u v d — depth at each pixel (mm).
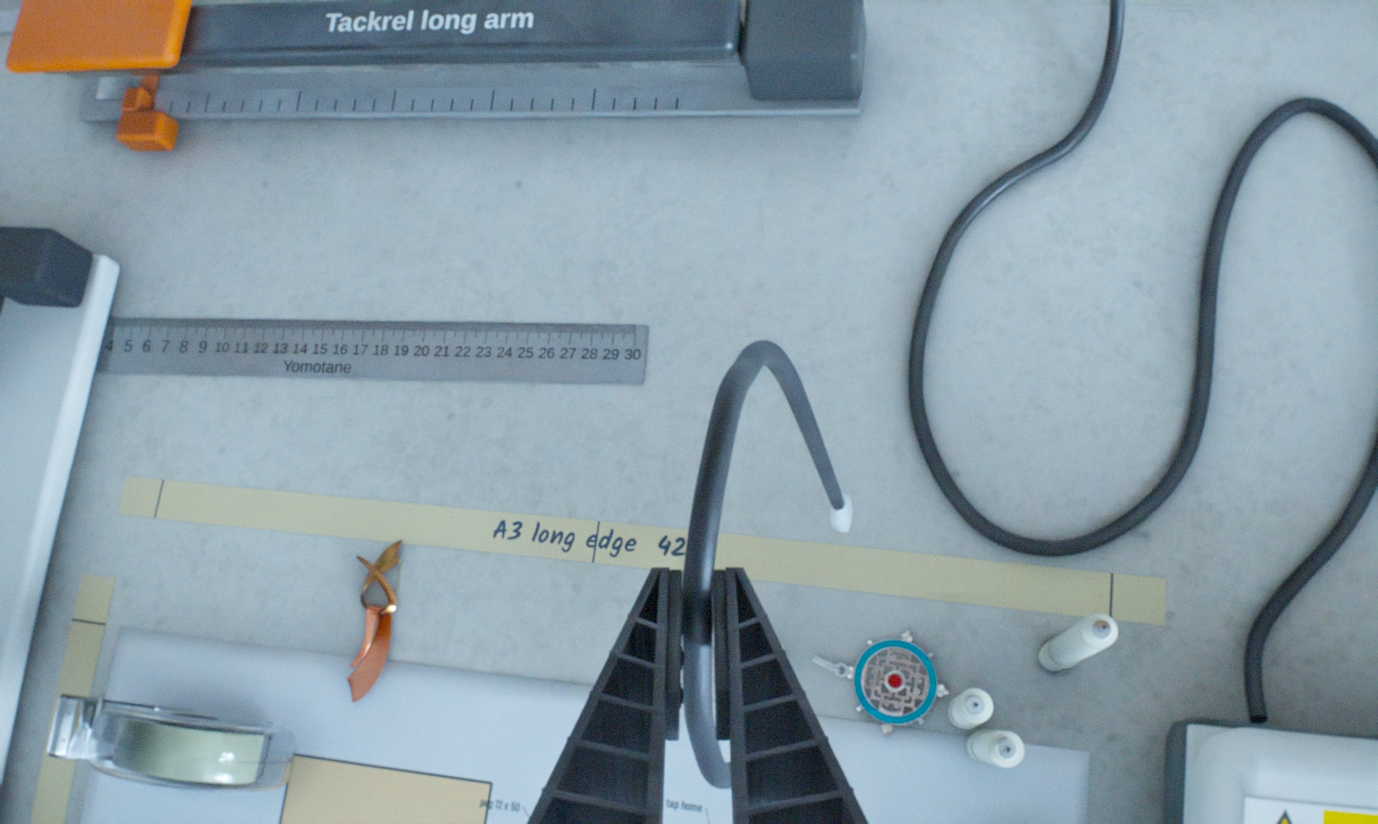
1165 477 476
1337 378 478
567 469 529
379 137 590
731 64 535
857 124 545
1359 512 458
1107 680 466
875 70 550
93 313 575
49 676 550
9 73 646
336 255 578
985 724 470
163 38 555
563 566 518
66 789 534
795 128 550
